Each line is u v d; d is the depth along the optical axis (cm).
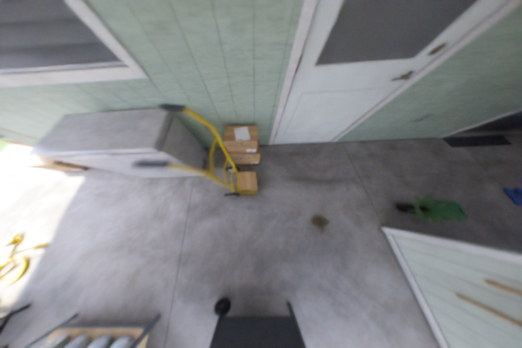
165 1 46.9
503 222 116.4
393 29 57.7
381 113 112.8
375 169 146.6
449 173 140.2
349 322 92.1
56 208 142.8
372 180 140.6
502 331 62.9
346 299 97.7
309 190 138.7
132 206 139.7
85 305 103.2
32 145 150.1
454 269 77.1
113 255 118.8
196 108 100.3
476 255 69.0
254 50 63.1
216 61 67.3
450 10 52.3
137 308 100.9
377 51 66.2
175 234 124.6
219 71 72.5
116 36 56.2
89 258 118.6
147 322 97.0
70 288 108.8
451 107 107.8
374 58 69.5
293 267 108.3
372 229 118.7
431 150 154.7
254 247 116.4
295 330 77.3
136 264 114.6
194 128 127.1
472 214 120.6
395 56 68.8
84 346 82.2
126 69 69.1
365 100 98.0
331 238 116.9
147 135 76.6
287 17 51.9
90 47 63.6
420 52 67.3
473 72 77.5
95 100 89.9
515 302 59.2
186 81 77.8
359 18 53.9
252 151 123.7
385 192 133.9
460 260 74.5
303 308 96.5
